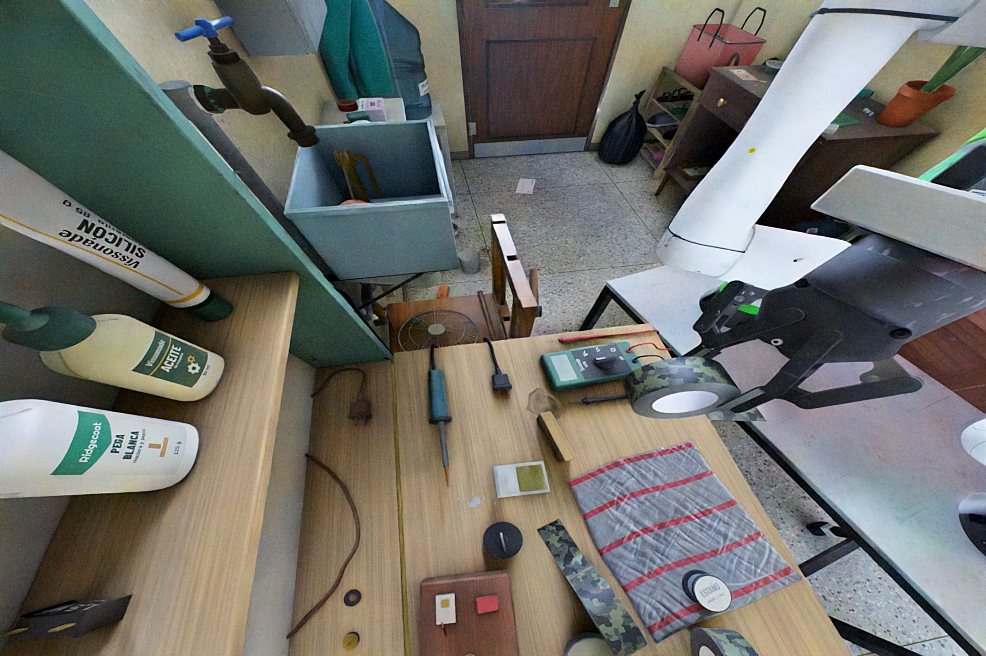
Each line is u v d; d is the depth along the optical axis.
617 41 1.945
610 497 0.446
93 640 0.166
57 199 0.182
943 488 0.567
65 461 0.149
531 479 0.450
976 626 0.464
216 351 0.263
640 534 0.422
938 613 0.486
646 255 1.934
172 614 0.172
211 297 0.267
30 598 0.175
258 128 0.552
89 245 0.189
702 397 0.297
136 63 0.167
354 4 0.921
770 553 0.412
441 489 0.450
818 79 0.400
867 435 0.618
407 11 1.692
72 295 0.226
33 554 0.182
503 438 0.491
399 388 0.535
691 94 2.263
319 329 0.430
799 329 0.230
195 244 0.268
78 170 0.201
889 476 0.577
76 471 0.153
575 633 0.368
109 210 0.229
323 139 0.603
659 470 0.467
